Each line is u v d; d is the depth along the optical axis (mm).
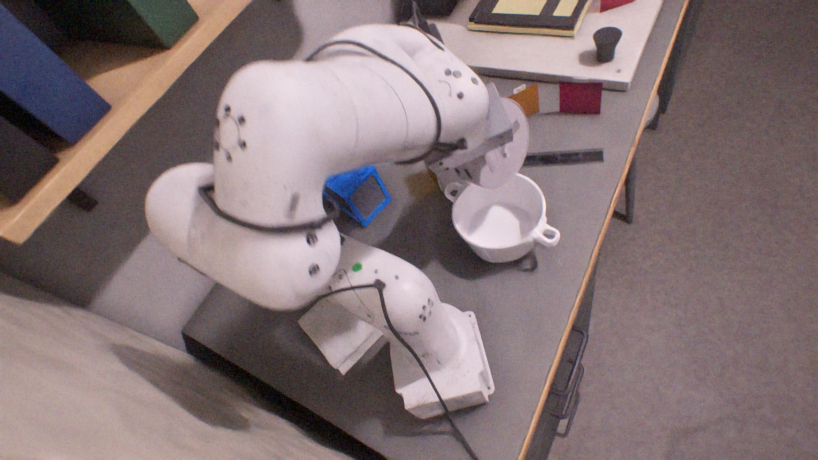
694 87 1925
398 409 669
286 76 260
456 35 1072
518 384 640
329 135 274
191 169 343
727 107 1827
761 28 1993
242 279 287
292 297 297
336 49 362
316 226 285
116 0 450
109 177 683
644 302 1514
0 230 394
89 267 693
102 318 687
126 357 485
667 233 1619
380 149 329
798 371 1294
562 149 837
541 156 842
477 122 445
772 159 1655
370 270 474
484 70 994
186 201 317
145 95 465
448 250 790
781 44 1917
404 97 336
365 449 971
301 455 490
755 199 1594
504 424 617
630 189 1532
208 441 338
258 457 375
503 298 715
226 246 286
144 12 455
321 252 299
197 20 504
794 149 1652
